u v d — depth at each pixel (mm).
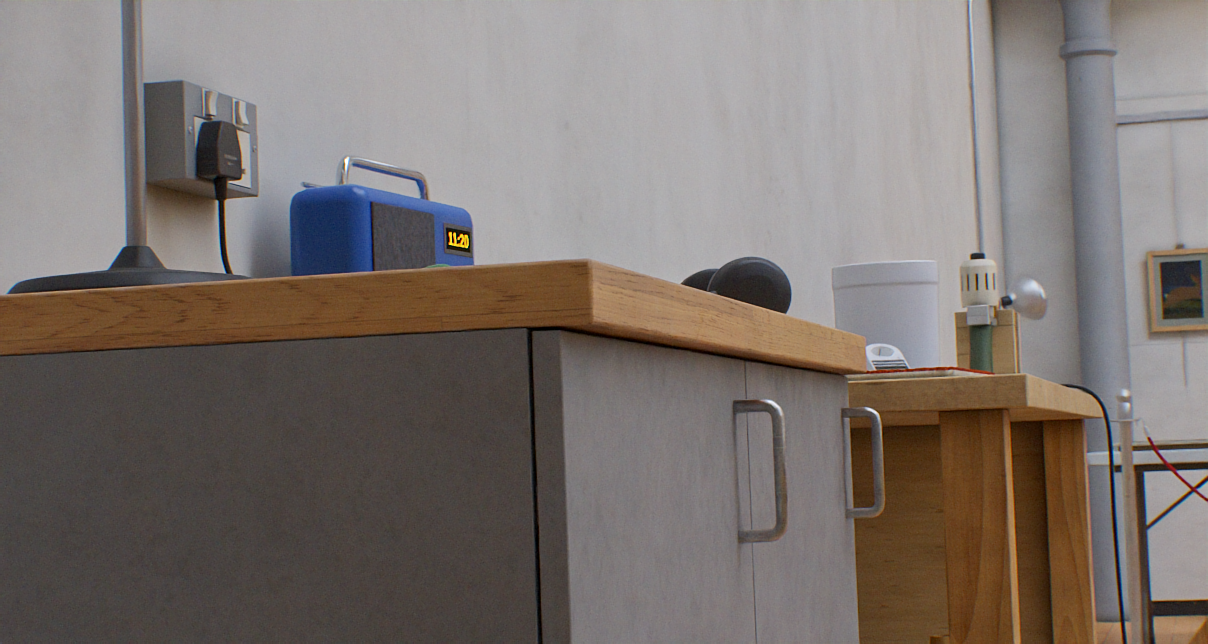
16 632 1298
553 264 1220
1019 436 3805
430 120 2545
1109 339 9333
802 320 1841
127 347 1290
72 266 1720
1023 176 9793
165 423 1279
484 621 1219
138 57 1451
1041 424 3796
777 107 4669
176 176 1826
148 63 1864
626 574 1325
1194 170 9494
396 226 2065
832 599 2022
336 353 1253
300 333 1259
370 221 2021
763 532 1635
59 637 1290
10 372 1309
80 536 1290
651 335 1348
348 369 1250
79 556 1290
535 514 1219
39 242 1674
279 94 2128
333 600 1244
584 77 3199
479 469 1225
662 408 1434
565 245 3057
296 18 2179
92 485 1290
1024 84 9815
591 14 3255
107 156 1785
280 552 1255
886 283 2985
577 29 3177
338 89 2276
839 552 2073
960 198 8151
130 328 1289
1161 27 9665
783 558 1805
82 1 1759
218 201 1859
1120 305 9365
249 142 1949
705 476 1544
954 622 2314
